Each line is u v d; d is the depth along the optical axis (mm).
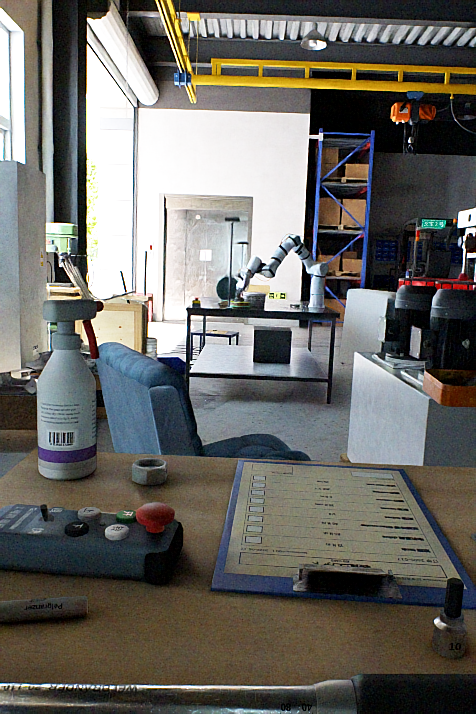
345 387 5684
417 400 2101
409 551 562
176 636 425
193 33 10305
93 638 419
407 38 10286
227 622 445
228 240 11454
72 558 494
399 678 340
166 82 10814
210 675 386
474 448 2021
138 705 329
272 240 11235
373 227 14363
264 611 461
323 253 14340
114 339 5432
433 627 447
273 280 11356
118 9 7798
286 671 392
